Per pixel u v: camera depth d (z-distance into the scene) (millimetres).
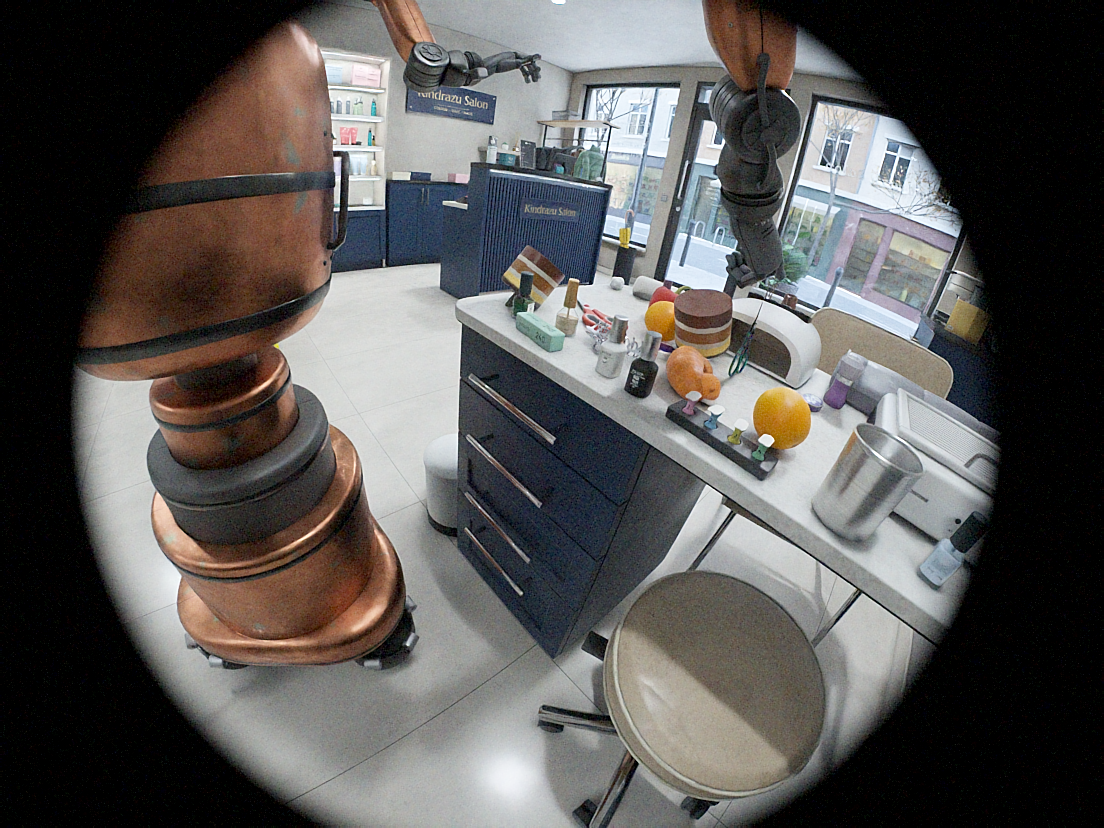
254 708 606
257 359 497
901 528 293
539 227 2938
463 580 1008
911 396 402
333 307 2599
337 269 3387
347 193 397
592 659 860
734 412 444
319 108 314
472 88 3445
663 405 432
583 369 481
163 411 375
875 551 266
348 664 752
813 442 411
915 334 1398
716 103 261
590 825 490
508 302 650
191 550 428
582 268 3520
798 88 2424
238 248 290
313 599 550
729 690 401
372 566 714
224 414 409
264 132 260
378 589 684
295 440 511
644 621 492
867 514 257
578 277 3547
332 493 578
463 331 666
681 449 371
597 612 797
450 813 531
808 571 1146
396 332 2339
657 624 487
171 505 413
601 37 2797
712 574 587
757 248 358
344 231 413
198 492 399
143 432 1214
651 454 473
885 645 881
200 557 424
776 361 613
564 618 687
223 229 270
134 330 253
